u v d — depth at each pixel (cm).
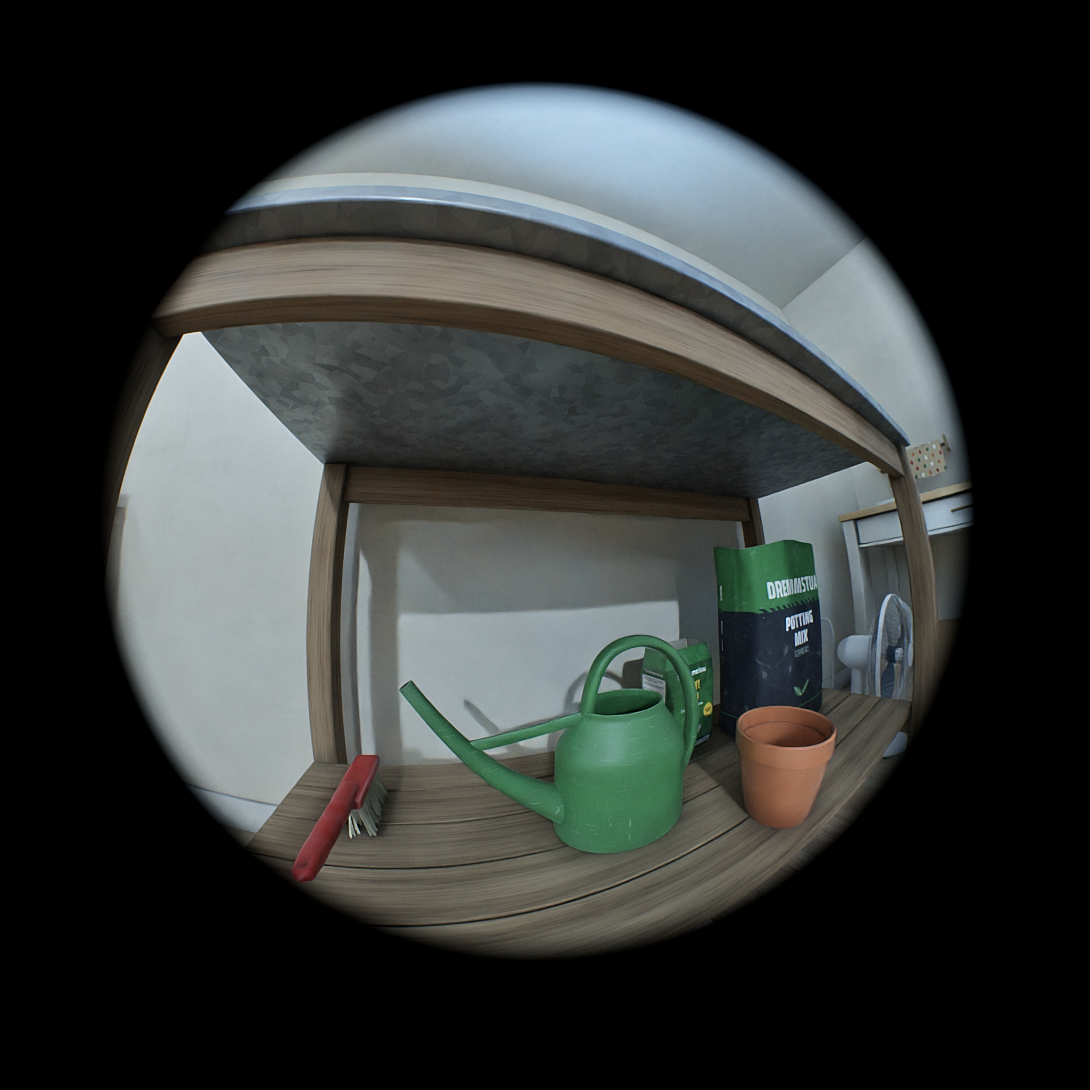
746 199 86.4
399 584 51.6
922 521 30.2
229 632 39.7
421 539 54.6
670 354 16.6
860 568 76.4
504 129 69.0
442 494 50.2
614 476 56.6
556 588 59.7
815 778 17.9
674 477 57.0
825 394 24.5
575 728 27.6
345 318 12.7
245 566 43.4
